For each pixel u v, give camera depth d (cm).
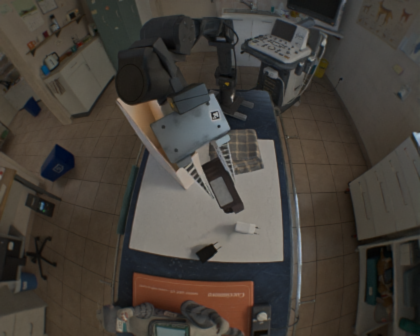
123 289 41.4
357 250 95.2
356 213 100.8
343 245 102.5
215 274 44.4
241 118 73.1
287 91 144.1
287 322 36.4
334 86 191.3
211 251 46.3
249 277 43.1
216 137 28.5
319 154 147.3
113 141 171.7
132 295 40.5
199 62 243.0
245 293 39.4
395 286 42.2
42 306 66.9
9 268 47.7
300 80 147.6
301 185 133.5
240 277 43.4
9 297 47.3
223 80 63.7
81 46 154.0
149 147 52.1
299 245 49.9
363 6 81.1
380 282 61.7
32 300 64.8
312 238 110.3
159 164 64.6
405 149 54.6
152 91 18.4
